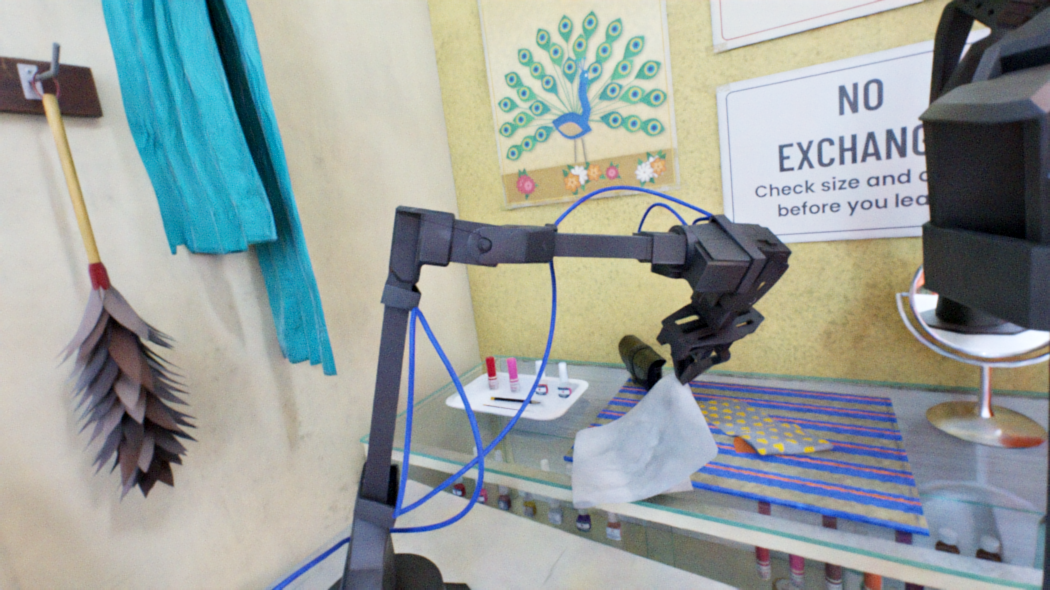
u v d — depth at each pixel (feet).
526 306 3.844
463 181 3.900
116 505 1.949
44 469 1.765
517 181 3.627
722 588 1.600
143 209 2.059
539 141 3.467
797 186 2.716
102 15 1.955
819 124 2.602
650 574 1.697
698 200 3.022
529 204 3.616
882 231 2.559
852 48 2.478
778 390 2.736
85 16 1.907
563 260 3.592
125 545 1.970
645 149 3.102
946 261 0.435
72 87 1.829
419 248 1.149
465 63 3.663
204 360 2.253
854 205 2.598
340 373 2.922
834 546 1.615
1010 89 0.367
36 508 1.741
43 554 1.751
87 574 1.861
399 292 1.222
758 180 2.810
